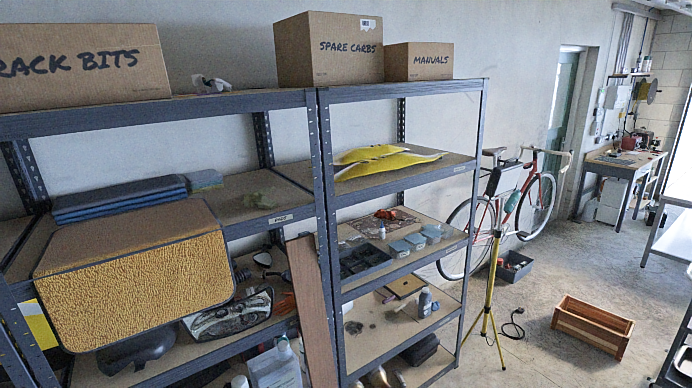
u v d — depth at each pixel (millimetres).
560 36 2805
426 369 2013
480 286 2880
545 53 2741
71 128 708
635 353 2093
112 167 1266
